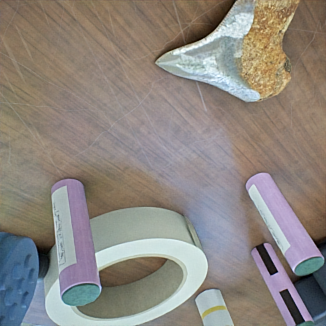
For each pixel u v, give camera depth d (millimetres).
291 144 256
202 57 182
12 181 215
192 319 403
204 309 358
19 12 157
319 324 366
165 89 200
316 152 268
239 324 444
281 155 261
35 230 247
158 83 196
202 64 184
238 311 419
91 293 187
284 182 283
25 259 83
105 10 165
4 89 177
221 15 180
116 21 169
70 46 172
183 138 227
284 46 202
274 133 244
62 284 183
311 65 215
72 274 183
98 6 163
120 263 299
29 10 158
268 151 255
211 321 349
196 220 287
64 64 176
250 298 405
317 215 326
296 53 207
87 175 227
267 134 243
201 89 206
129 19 170
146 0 167
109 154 220
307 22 196
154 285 315
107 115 201
